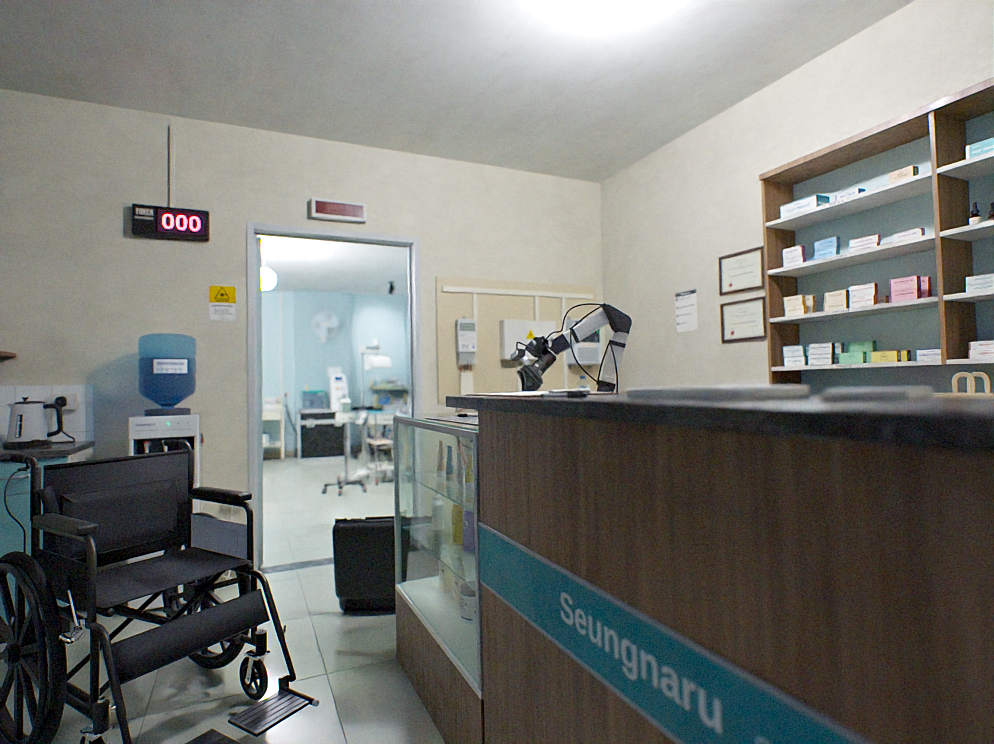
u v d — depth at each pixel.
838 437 0.480
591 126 3.448
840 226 2.633
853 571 0.558
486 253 3.996
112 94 2.956
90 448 2.918
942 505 0.487
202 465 3.107
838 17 2.452
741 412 0.573
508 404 1.078
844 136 2.633
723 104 3.208
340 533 2.600
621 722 0.904
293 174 3.465
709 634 0.732
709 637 0.732
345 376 9.212
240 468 3.270
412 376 3.816
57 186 2.960
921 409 0.430
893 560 0.524
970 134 2.161
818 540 0.592
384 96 3.037
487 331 3.955
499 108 3.197
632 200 4.069
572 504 1.036
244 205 3.339
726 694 0.701
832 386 2.673
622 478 0.899
